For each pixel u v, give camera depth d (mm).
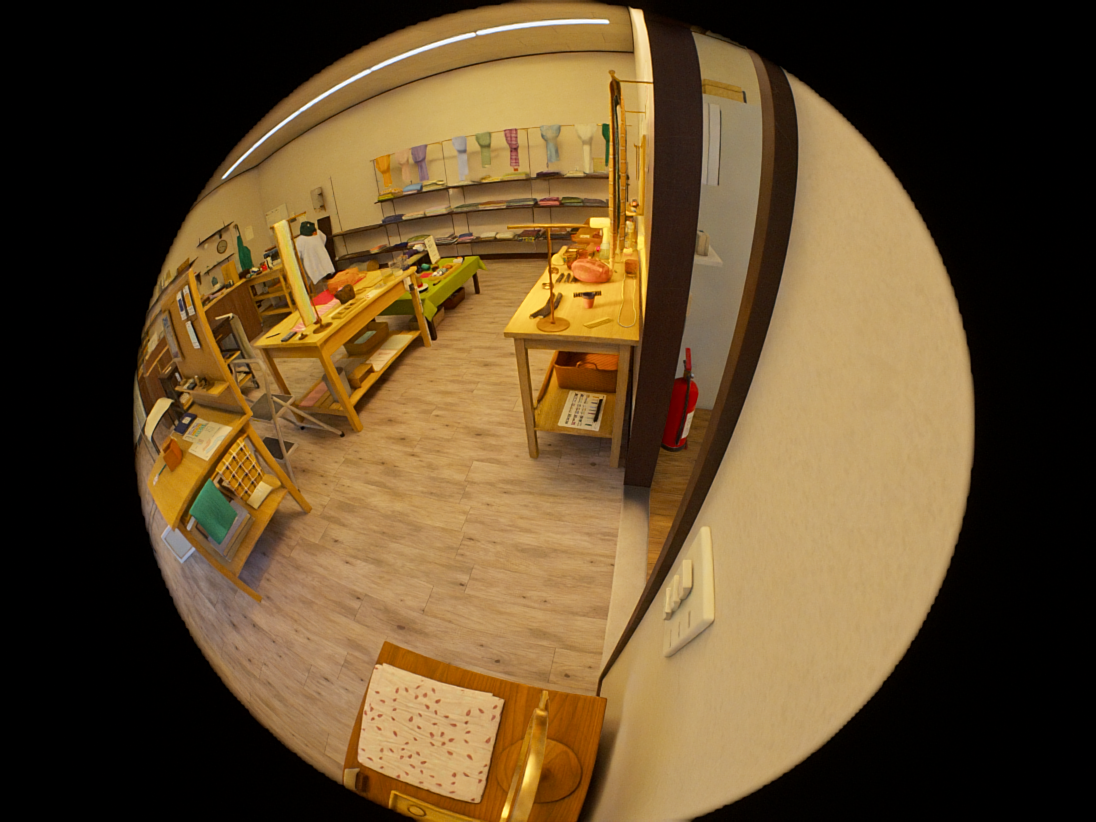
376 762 317
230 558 1174
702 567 205
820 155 77
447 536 1613
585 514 1681
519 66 2887
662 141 768
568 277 1832
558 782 321
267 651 1052
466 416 2267
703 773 101
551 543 1572
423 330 2883
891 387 63
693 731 145
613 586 1394
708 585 193
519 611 1332
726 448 215
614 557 1499
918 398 51
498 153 3839
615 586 1393
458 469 1932
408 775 312
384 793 260
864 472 74
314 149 3780
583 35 2014
